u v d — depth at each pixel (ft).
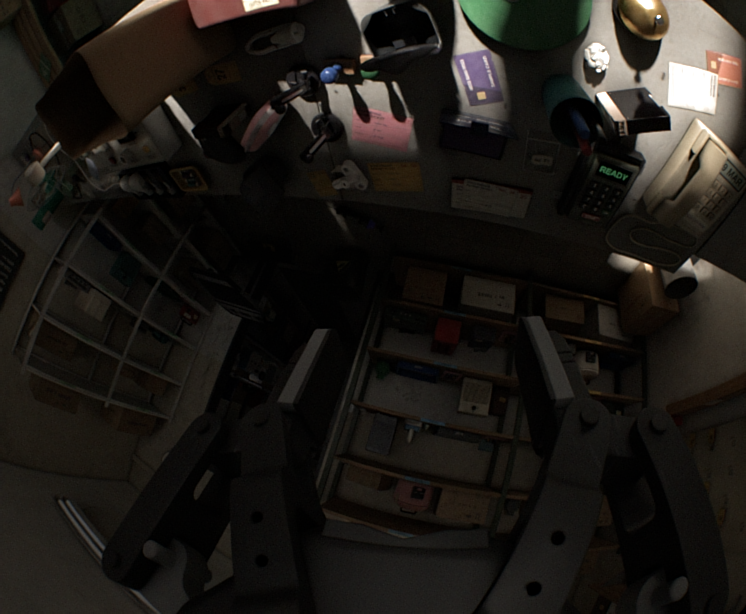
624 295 5.351
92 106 0.977
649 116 0.628
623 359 5.327
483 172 1.560
